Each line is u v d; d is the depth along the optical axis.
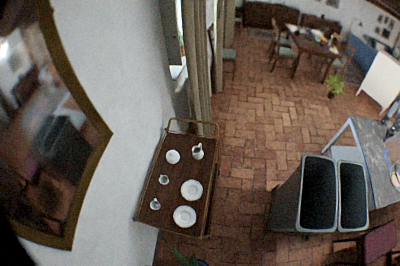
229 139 2.023
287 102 2.554
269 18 4.786
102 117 0.567
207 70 1.344
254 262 1.014
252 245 1.147
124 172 0.732
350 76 3.389
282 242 1.153
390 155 1.010
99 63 0.508
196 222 0.776
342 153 1.627
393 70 1.902
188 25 0.840
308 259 0.976
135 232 0.740
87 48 0.422
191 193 0.901
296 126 2.209
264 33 4.772
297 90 2.794
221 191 1.551
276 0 4.653
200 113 1.419
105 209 0.521
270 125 2.208
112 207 0.579
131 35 0.688
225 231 1.249
